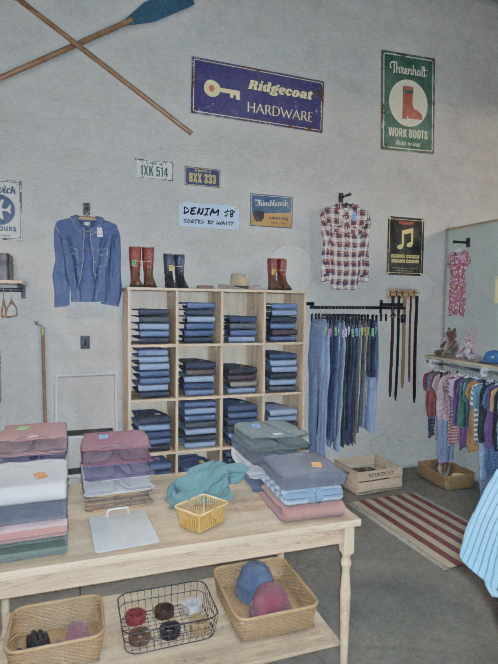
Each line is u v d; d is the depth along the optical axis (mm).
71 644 1900
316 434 4336
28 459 2032
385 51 4674
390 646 2413
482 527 895
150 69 4000
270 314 4351
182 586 2477
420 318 4996
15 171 3728
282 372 4158
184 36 4071
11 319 3782
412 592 2868
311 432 4403
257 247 4388
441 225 5010
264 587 2203
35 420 3881
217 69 4169
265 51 4302
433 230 4982
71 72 3812
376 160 4722
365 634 2499
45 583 1659
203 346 4276
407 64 4760
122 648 2030
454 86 4958
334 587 2910
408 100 4788
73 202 3874
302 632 2141
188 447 3896
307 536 1971
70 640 1895
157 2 3949
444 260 5048
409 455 5055
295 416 4173
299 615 2135
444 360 5080
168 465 3839
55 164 3815
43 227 3815
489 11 5039
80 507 2091
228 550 1865
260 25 4273
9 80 3678
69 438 3405
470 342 4527
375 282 4801
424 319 5013
